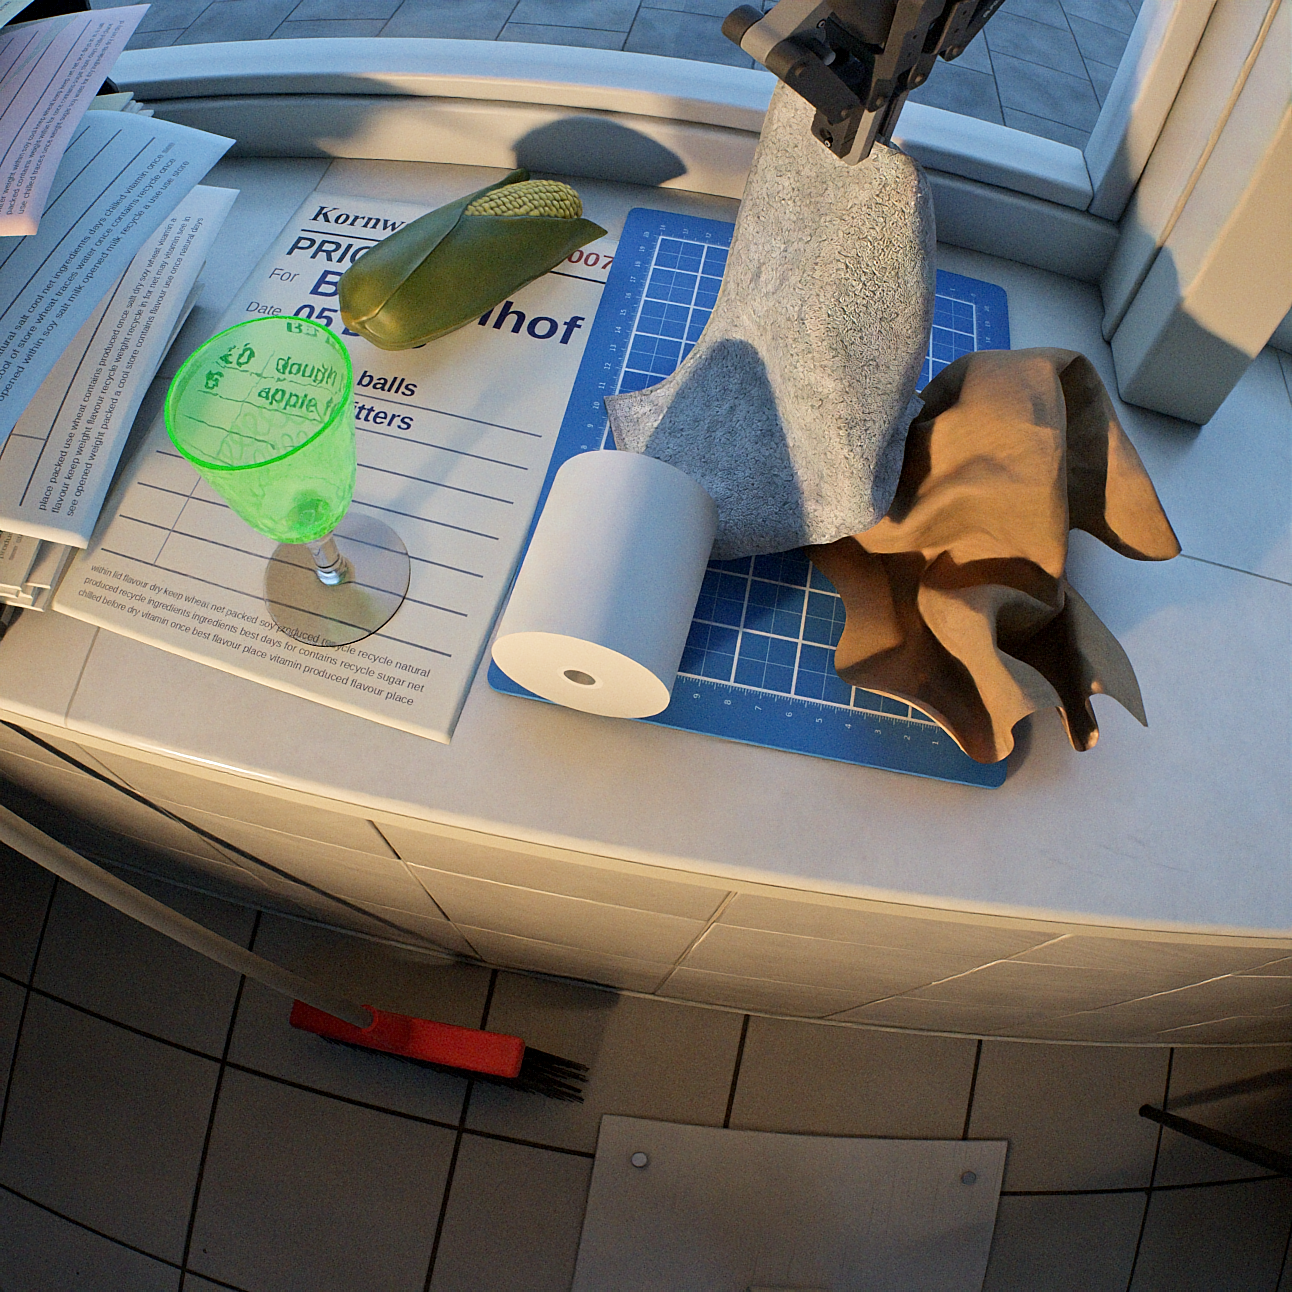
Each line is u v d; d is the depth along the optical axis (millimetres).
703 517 387
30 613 426
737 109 500
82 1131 1016
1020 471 366
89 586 433
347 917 1031
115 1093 1044
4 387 308
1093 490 386
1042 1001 781
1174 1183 997
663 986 1029
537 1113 1067
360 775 398
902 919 529
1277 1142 1005
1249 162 333
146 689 411
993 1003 819
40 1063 1051
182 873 1068
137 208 353
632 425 464
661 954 799
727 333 433
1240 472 478
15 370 312
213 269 523
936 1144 1035
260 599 431
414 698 412
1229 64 340
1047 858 386
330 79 517
